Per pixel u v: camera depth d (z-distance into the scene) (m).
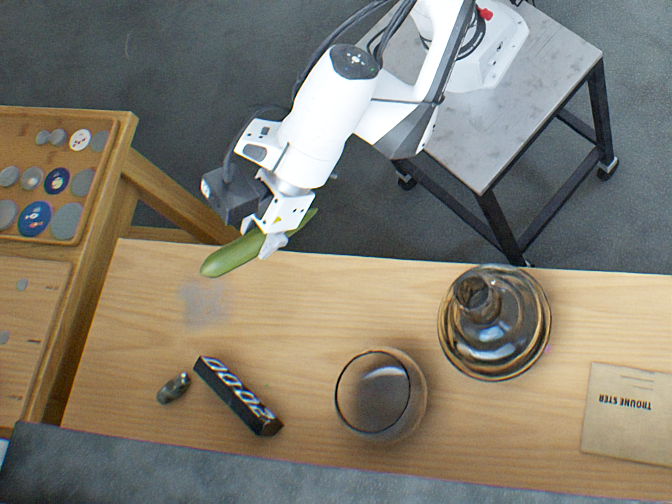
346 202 2.327
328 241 2.273
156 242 1.487
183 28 2.740
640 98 2.365
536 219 2.012
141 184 1.707
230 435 1.290
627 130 2.319
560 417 1.239
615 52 2.455
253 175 2.414
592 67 1.723
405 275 1.391
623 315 1.305
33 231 1.516
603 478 1.186
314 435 1.274
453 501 1.044
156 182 1.760
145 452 1.128
